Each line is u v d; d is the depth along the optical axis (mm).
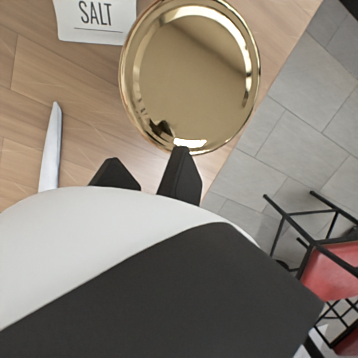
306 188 1168
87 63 137
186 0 80
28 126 149
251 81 98
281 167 1072
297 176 1117
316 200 1224
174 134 103
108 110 153
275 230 1289
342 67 881
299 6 141
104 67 140
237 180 1066
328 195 1221
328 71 879
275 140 993
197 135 105
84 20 125
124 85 90
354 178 1191
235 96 99
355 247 767
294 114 948
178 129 102
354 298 1886
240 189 1097
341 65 876
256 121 932
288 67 845
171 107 97
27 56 130
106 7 123
